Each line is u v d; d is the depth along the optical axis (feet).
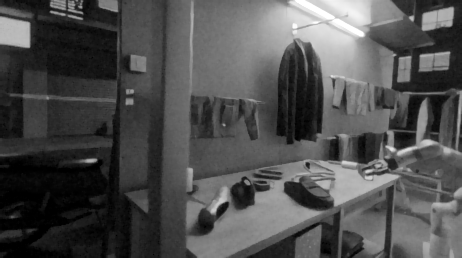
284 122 5.553
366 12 7.337
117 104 3.808
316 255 4.697
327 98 7.647
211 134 4.299
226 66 4.995
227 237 2.602
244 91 5.361
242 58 5.261
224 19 4.886
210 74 4.755
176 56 1.262
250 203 3.487
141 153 3.984
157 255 1.281
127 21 3.715
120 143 3.765
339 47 7.924
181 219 1.343
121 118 3.750
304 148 7.005
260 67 5.634
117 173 3.828
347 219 8.851
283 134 5.586
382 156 10.234
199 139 4.689
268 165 6.039
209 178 4.787
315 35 6.993
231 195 3.883
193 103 4.046
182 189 1.335
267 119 5.905
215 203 2.930
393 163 3.991
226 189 3.319
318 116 6.530
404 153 3.984
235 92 5.196
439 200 10.633
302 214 3.261
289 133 5.790
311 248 4.549
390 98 10.065
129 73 3.783
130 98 3.804
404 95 12.479
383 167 4.034
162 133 1.242
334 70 7.813
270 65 5.850
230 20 4.985
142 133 3.974
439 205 4.772
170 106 1.258
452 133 11.530
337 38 7.804
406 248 5.224
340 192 4.235
